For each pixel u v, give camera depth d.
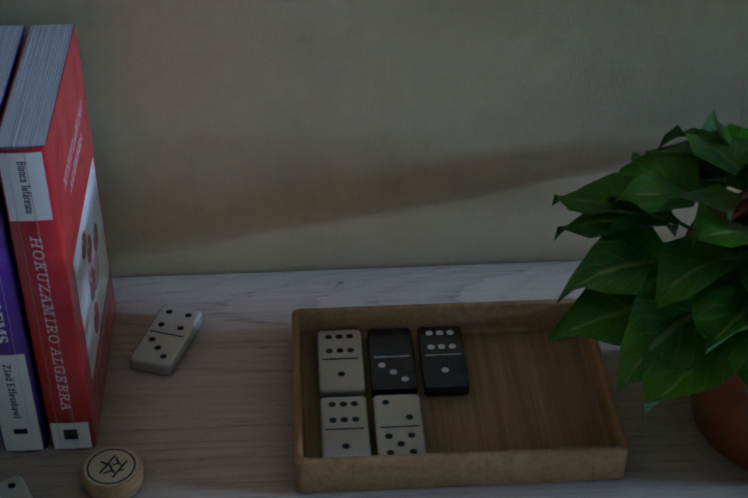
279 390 0.714
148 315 0.762
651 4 0.707
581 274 0.638
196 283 0.785
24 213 0.591
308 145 0.746
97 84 0.716
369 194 0.768
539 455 0.648
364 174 0.760
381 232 0.785
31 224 0.595
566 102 0.739
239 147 0.744
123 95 0.721
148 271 0.792
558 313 0.742
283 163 0.752
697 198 0.611
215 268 0.793
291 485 0.660
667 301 0.578
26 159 0.575
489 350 0.733
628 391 0.713
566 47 0.719
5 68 0.627
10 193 0.585
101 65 0.709
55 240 0.603
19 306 0.626
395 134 0.745
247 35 0.704
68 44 0.645
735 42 0.723
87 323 0.666
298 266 0.796
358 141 0.746
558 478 0.659
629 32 0.716
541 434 0.682
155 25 0.697
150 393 0.712
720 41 0.722
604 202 0.669
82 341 0.650
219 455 0.676
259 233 0.780
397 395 0.693
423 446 0.664
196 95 0.723
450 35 0.711
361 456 0.645
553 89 0.734
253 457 0.675
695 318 0.565
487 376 0.716
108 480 0.647
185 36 0.702
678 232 0.797
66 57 0.635
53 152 0.592
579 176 0.769
